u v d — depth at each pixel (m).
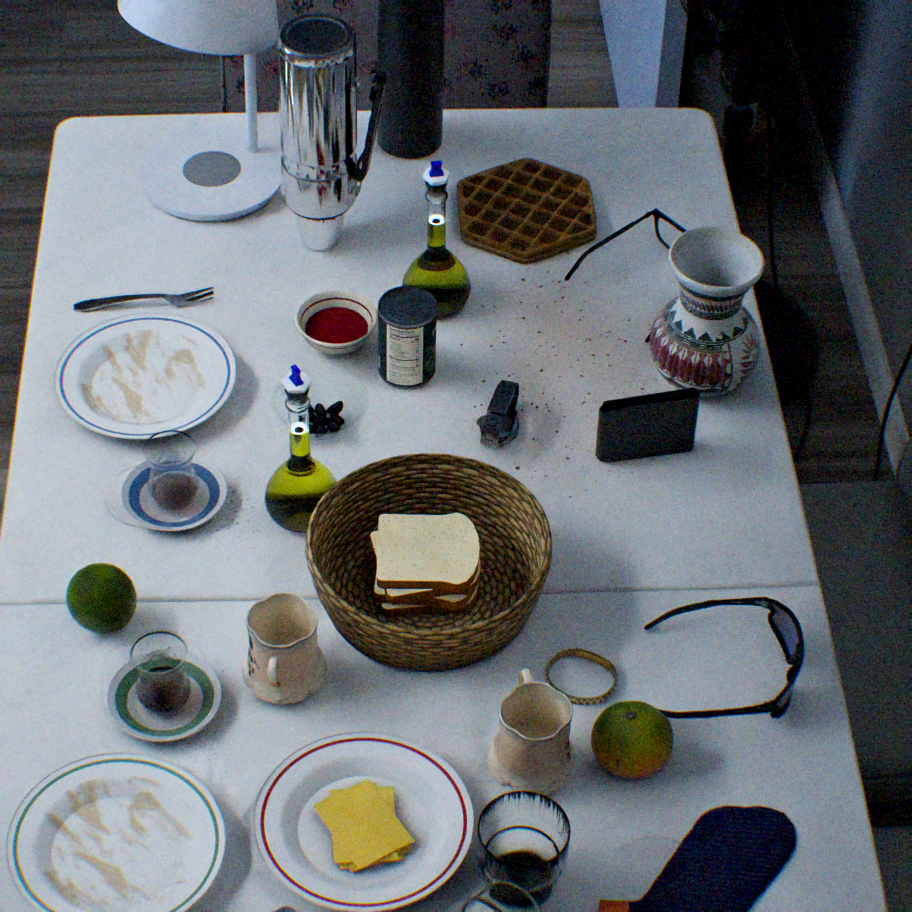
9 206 3.887
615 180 2.757
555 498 2.358
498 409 2.385
